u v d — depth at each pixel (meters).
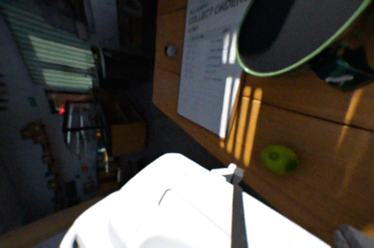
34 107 5.777
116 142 2.727
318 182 0.196
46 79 5.568
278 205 0.238
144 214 0.072
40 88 5.617
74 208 1.313
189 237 0.068
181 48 0.411
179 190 0.091
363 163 0.168
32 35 5.034
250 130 0.259
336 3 0.110
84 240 0.072
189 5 0.359
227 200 0.092
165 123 2.336
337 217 0.190
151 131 2.937
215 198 0.091
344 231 0.115
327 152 0.185
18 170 6.498
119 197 0.079
